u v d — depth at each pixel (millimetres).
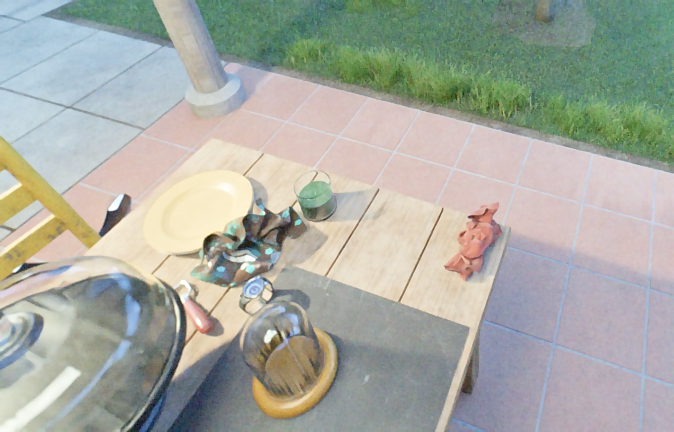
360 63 2601
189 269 983
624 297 1728
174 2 2025
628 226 1963
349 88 2578
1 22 2932
